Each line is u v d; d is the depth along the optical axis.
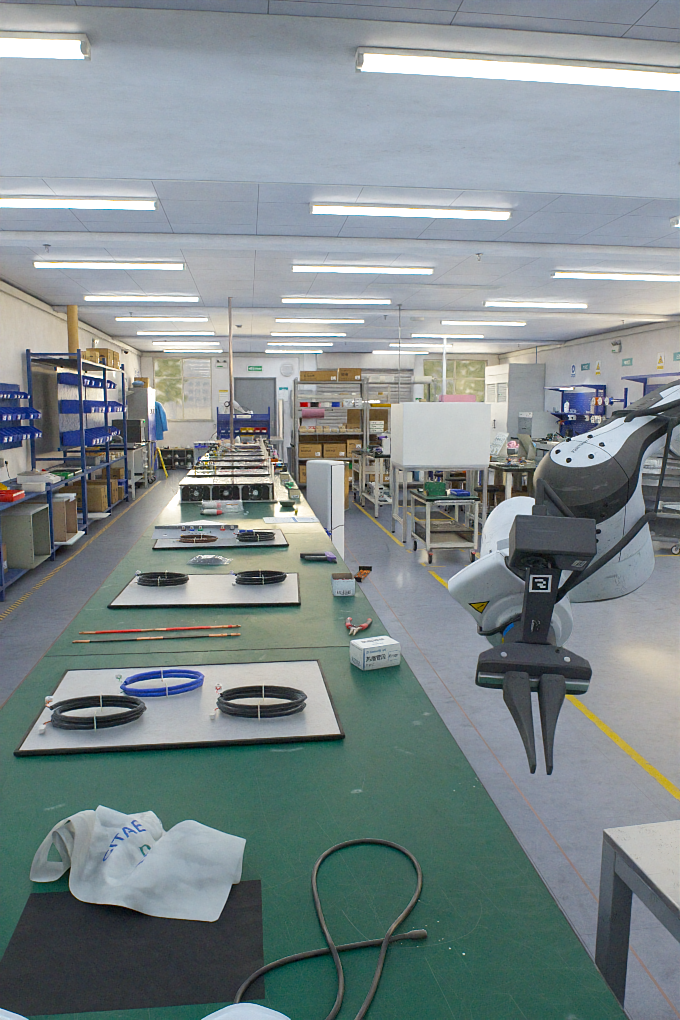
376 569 6.695
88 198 4.527
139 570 2.906
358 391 18.067
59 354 8.256
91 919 0.916
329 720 1.492
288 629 2.138
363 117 3.296
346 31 2.524
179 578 2.602
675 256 5.999
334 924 0.911
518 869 1.020
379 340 14.063
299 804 1.193
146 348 16.499
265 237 5.600
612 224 5.221
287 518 4.243
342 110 3.217
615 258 6.110
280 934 0.893
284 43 2.609
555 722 0.648
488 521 0.856
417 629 4.891
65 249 6.058
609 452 0.720
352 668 1.819
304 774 1.292
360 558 7.179
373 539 8.204
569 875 2.301
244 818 1.151
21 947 0.865
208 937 0.887
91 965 0.838
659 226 5.262
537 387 15.623
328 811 1.172
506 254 5.986
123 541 8.077
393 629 4.891
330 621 2.218
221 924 0.910
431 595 5.772
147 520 9.569
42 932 0.891
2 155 3.758
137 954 0.857
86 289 8.147
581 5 2.340
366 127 3.417
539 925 0.907
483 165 3.956
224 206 4.783
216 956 0.855
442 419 7.843
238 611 2.326
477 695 3.767
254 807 1.183
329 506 6.421
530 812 2.668
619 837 1.176
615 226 5.279
